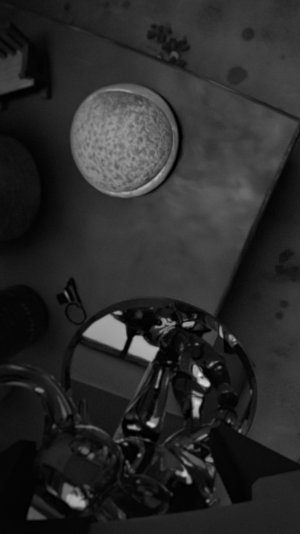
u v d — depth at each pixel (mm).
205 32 1160
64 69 357
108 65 356
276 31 1157
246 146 370
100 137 326
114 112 327
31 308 381
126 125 328
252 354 1361
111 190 357
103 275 397
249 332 1345
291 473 78
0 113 366
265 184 377
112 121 326
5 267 398
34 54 332
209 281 396
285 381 1379
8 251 395
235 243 388
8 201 328
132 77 359
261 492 72
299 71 1181
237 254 390
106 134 325
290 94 1195
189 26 1156
